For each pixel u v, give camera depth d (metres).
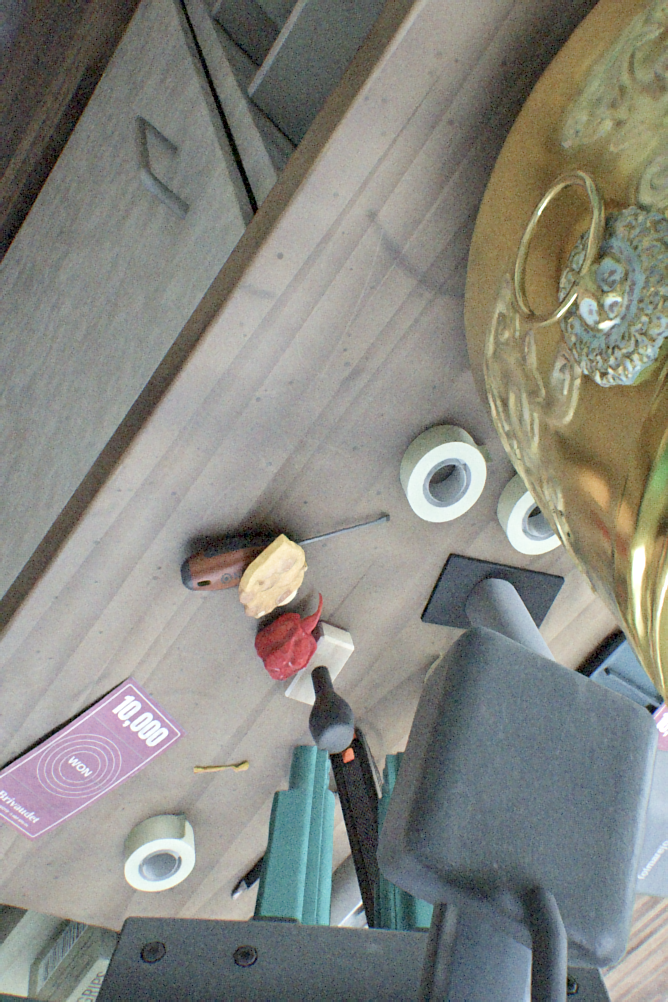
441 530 0.590
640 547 0.297
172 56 0.858
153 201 0.696
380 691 0.660
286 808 0.218
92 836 0.665
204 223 0.562
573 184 0.326
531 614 0.649
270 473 0.532
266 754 0.666
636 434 0.292
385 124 0.439
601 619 0.677
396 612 0.621
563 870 0.085
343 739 0.561
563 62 0.382
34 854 0.658
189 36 0.882
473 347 0.438
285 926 0.168
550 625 0.667
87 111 1.183
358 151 0.443
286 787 0.692
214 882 0.732
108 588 0.548
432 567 0.606
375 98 0.432
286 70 0.692
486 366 0.416
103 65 1.262
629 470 0.294
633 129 0.323
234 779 0.672
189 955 0.161
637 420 0.292
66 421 0.642
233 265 0.480
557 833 0.086
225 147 0.621
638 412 0.291
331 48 0.692
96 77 1.268
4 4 1.203
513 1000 0.095
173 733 0.628
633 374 0.292
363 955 0.162
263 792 0.688
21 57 1.237
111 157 0.917
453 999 0.095
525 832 0.086
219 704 0.626
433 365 0.519
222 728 0.639
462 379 0.530
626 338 0.291
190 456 0.512
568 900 0.084
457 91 0.440
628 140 0.323
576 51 0.377
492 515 0.594
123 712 0.603
